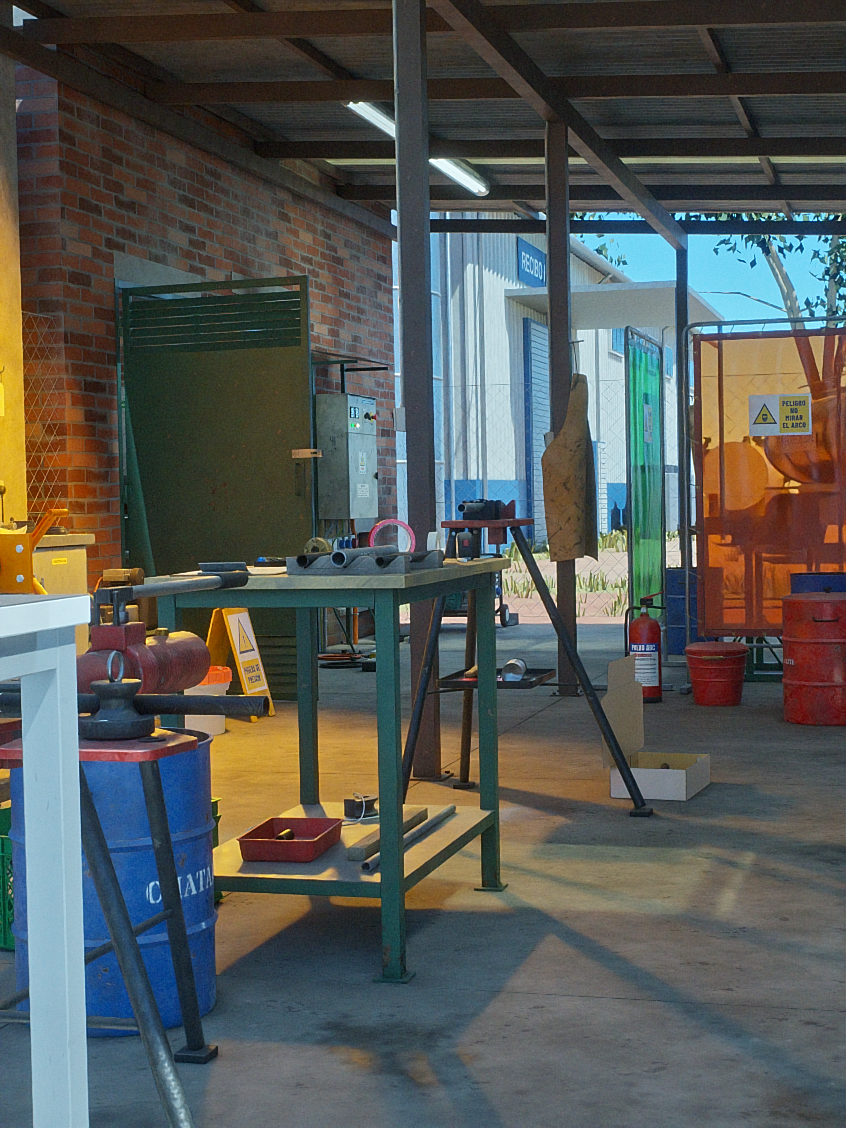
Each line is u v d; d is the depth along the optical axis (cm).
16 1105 284.3
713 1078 290.5
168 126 921.4
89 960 266.0
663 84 834.1
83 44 838.8
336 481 1125.0
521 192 1171.3
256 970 363.6
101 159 856.0
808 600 725.8
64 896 151.2
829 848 476.1
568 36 794.8
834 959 362.9
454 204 1316.9
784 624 740.3
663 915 404.0
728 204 1255.8
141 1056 308.3
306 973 360.5
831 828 504.4
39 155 816.3
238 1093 287.9
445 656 1084.8
